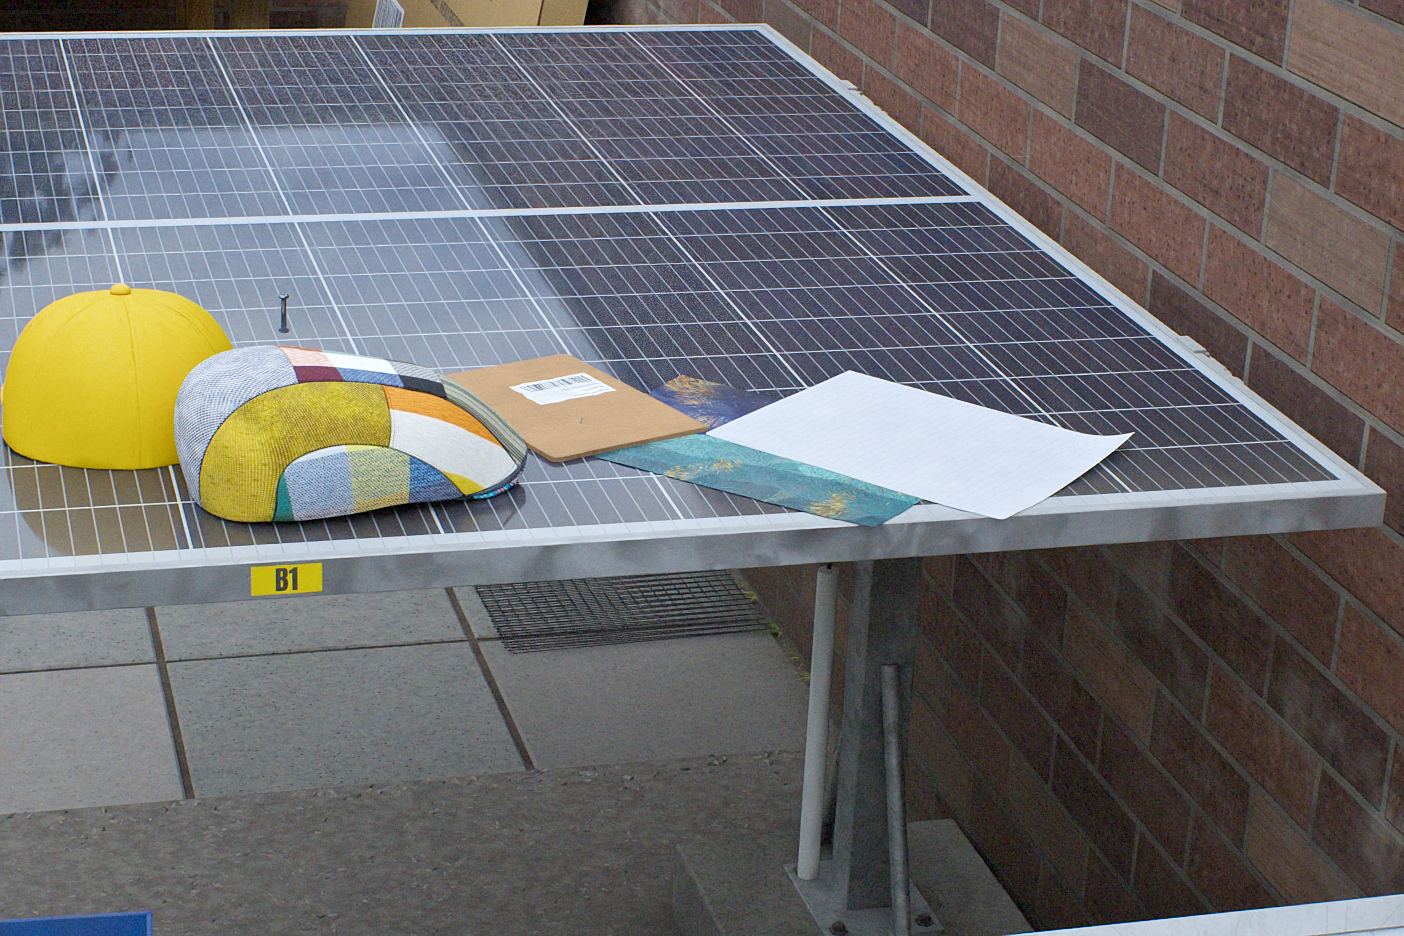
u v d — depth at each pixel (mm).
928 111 3465
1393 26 2360
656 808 3642
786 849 3355
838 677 3941
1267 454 2265
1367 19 2401
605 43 3583
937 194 2968
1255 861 2696
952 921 3214
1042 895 3236
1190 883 2842
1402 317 2371
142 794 3620
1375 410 2424
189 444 2027
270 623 4137
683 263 2689
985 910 3241
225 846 3493
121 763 3698
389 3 6072
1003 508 2121
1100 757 3049
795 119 3250
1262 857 2681
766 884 3274
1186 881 2851
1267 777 2662
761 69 3485
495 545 2009
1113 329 2557
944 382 2396
